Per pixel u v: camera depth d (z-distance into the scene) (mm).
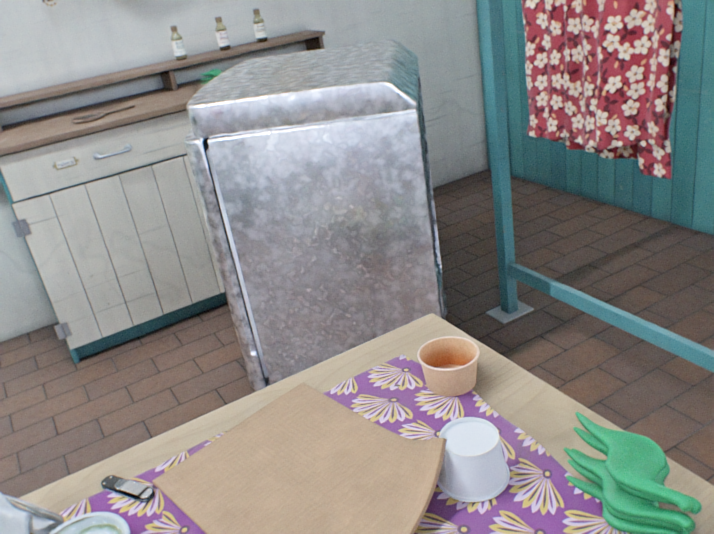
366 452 738
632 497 583
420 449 697
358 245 1925
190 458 772
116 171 2429
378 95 1744
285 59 2301
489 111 2148
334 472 717
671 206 2907
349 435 768
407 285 1971
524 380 819
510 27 3356
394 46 2240
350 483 700
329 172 1833
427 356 846
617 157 1837
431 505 664
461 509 654
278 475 727
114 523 679
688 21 2547
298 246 1941
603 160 3140
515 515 638
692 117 2672
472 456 643
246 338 2099
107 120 2373
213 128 1817
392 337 948
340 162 1818
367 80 1758
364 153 1802
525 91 3421
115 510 721
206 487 726
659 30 1541
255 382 2178
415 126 1759
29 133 2368
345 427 782
